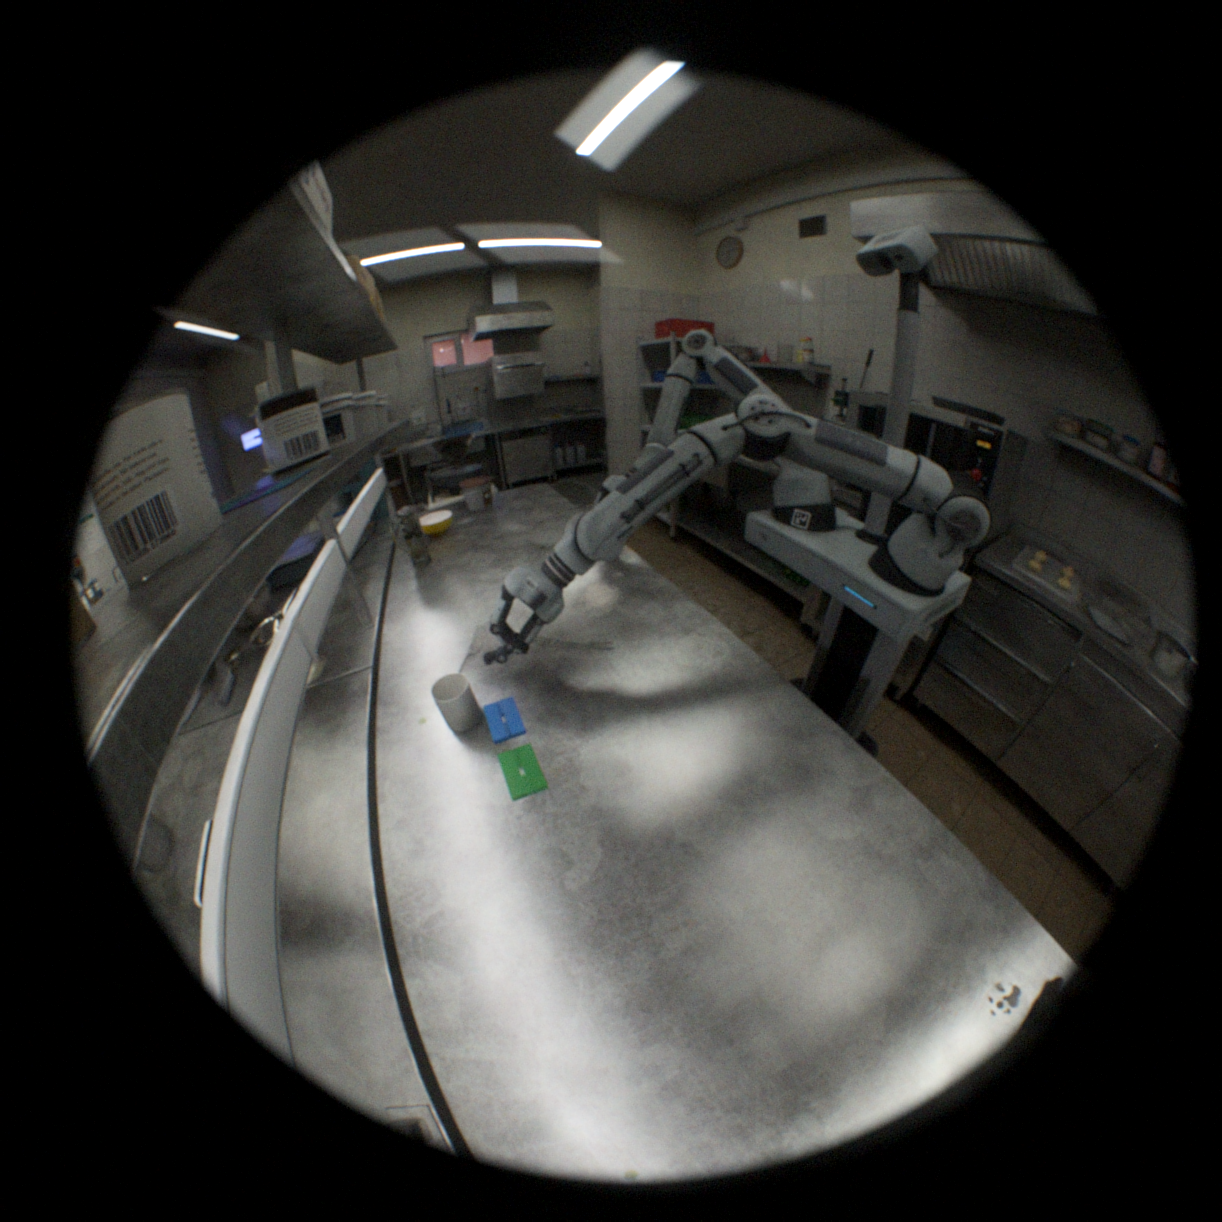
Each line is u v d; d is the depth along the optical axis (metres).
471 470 1.708
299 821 0.394
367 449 0.491
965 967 0.214
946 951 0.240
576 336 4.564
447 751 0.530
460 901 0.347
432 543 1.202
